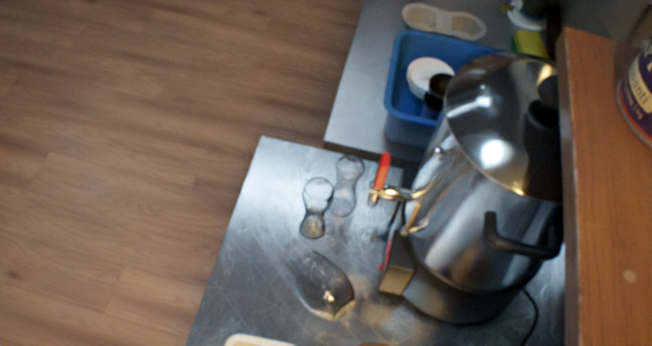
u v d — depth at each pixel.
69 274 1.861
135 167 2.135
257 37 2.608
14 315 1.755
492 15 1.482
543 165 0.637
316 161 1.123
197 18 2.645
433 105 1.267
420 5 1.403
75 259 1.895
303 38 2.635
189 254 1.956
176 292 1.871
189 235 1.997
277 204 1.058
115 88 2.349
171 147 2.206
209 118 2.307
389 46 1.366
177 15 2.644
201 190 2.109
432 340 0.936
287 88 2.444
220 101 2.365
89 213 2.002
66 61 2.411
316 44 2.620
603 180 0.498
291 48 2.588
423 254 0.852
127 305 1.825
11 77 2.329
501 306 0.909
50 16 2.566
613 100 0.560
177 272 1.912
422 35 1.251
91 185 2.069
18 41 2.455
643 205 0.487
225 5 2.717
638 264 0.451
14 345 1.699
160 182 2.109
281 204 1.059
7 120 2.198
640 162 0.516
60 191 2.040
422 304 0.931
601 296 0.431
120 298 1.836
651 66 0.501
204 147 2.222
